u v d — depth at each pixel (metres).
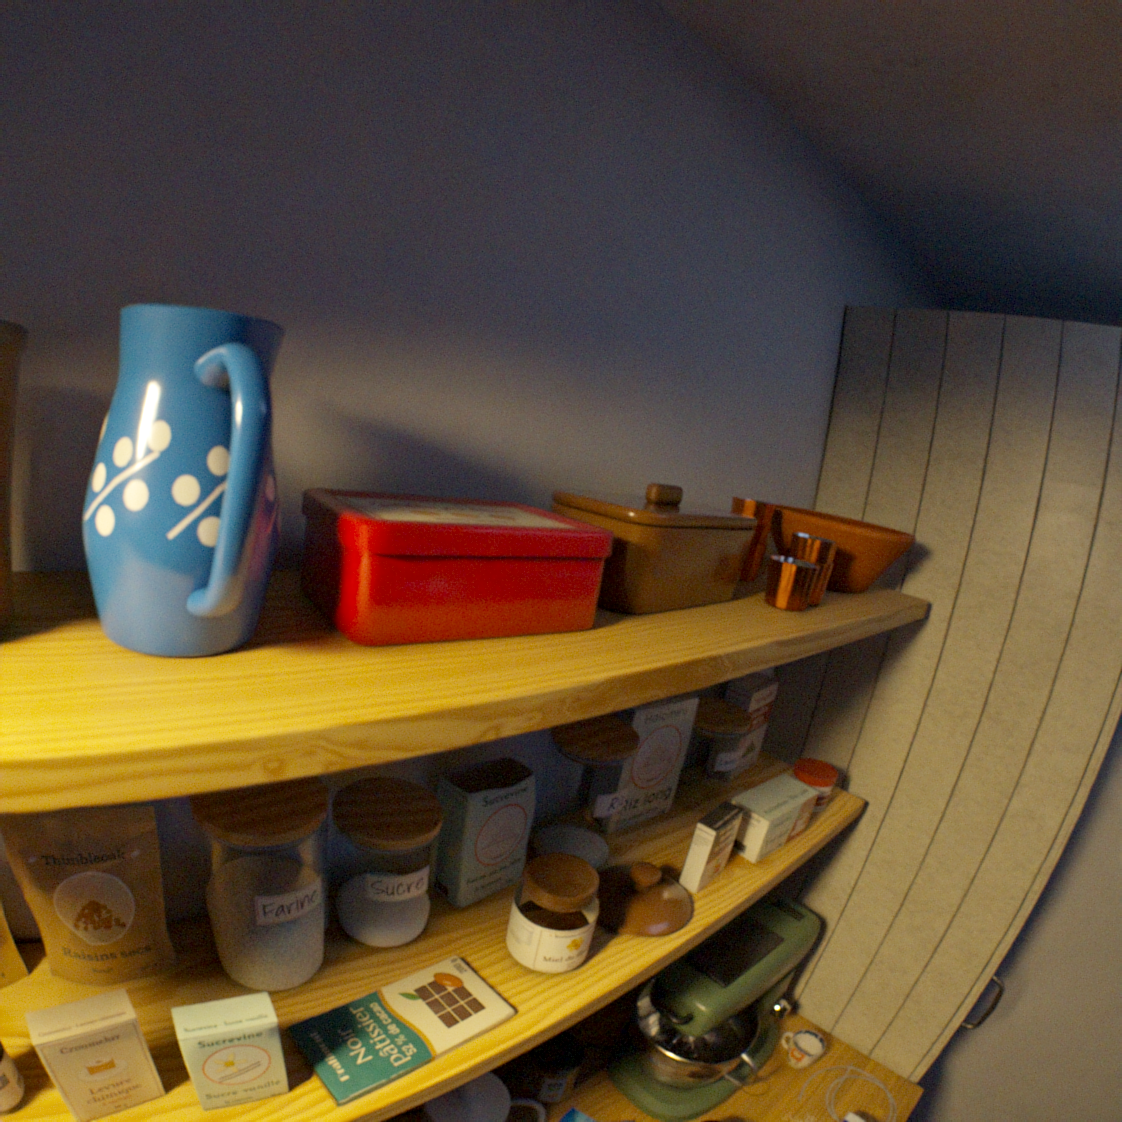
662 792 0.809
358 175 0.440
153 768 0.207
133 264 0.352
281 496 0.471
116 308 0.353
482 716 0.314
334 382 0.477
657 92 0.613
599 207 0.604
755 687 0.936
